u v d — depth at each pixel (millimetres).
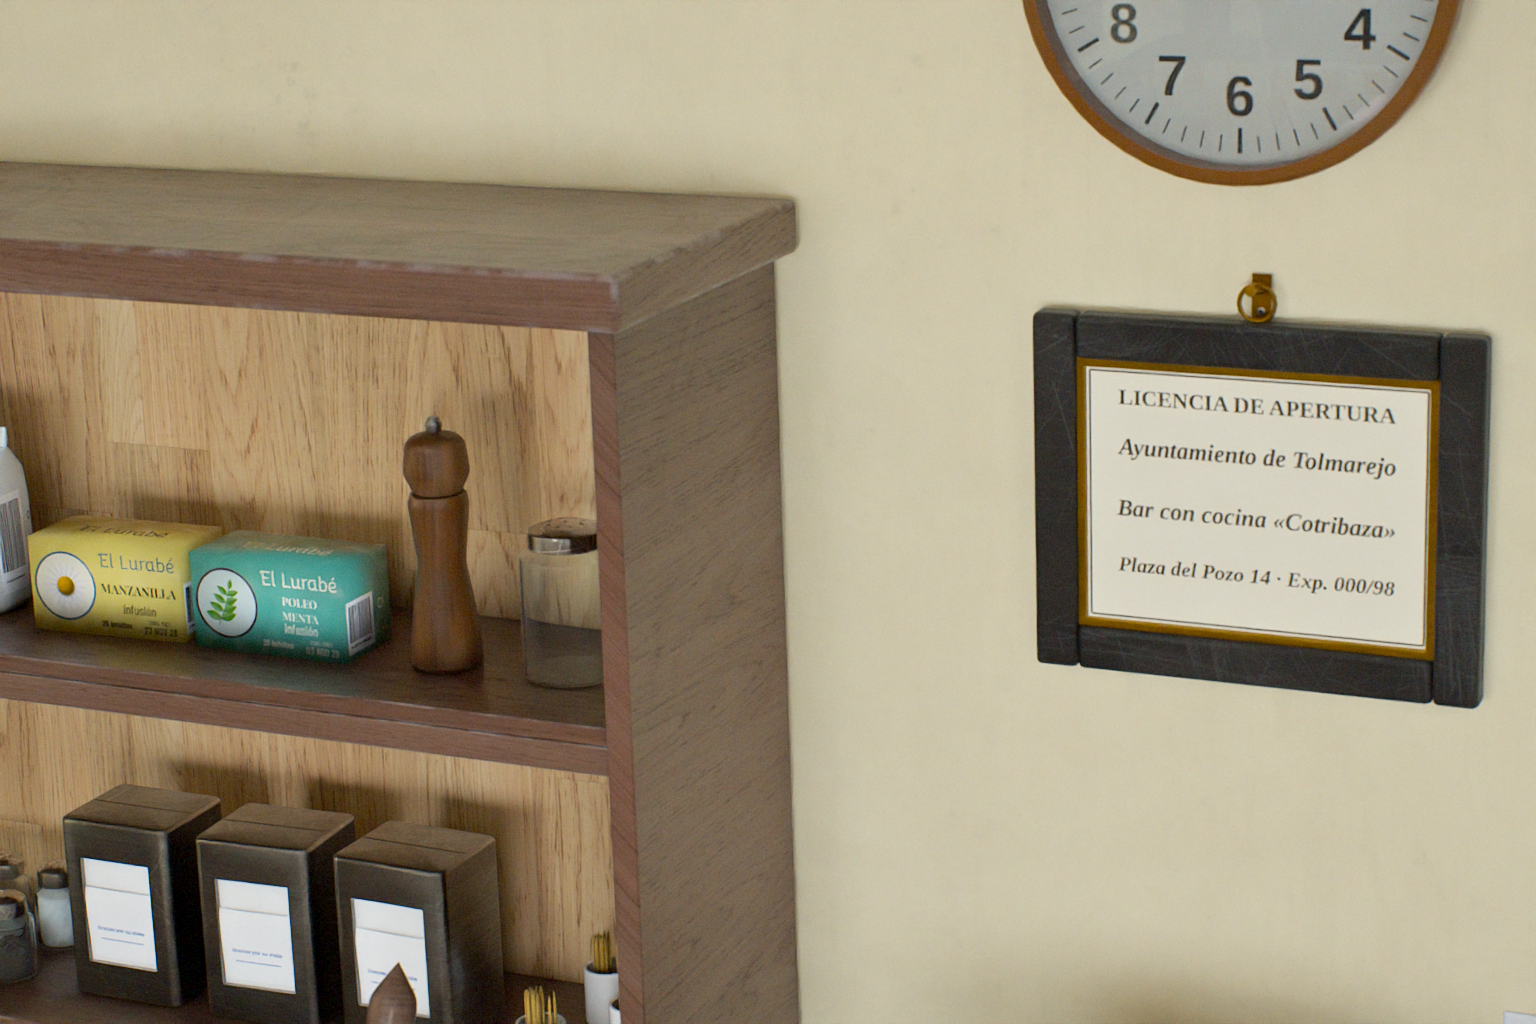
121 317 2628
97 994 2616
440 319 2177
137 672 2405
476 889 2490
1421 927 2319
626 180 2428
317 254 2215
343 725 2339
